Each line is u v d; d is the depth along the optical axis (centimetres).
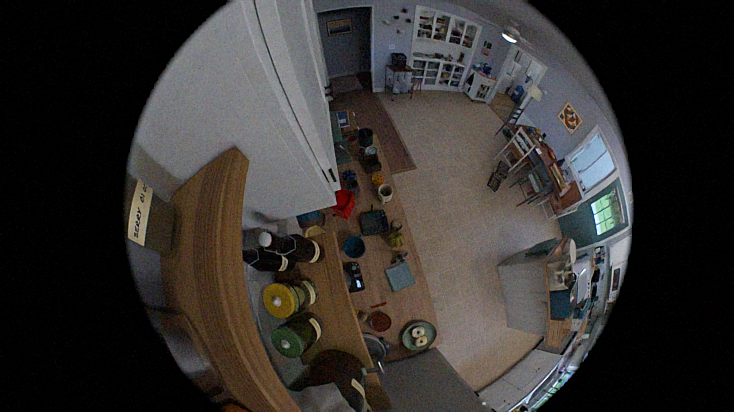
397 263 86.2
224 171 10.0
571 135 103.4
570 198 141.4
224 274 7.4
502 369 98.0
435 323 72.8
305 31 17.2
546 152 152.4
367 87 299.6
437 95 294.4
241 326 6.6
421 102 278.1
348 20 173.2
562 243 84.4
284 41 6.9
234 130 11.3
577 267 97.6
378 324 72.9
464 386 26.8
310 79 22.8
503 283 151.9
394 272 83.9
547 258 83.0
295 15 8.7
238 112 9.8
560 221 178.1
